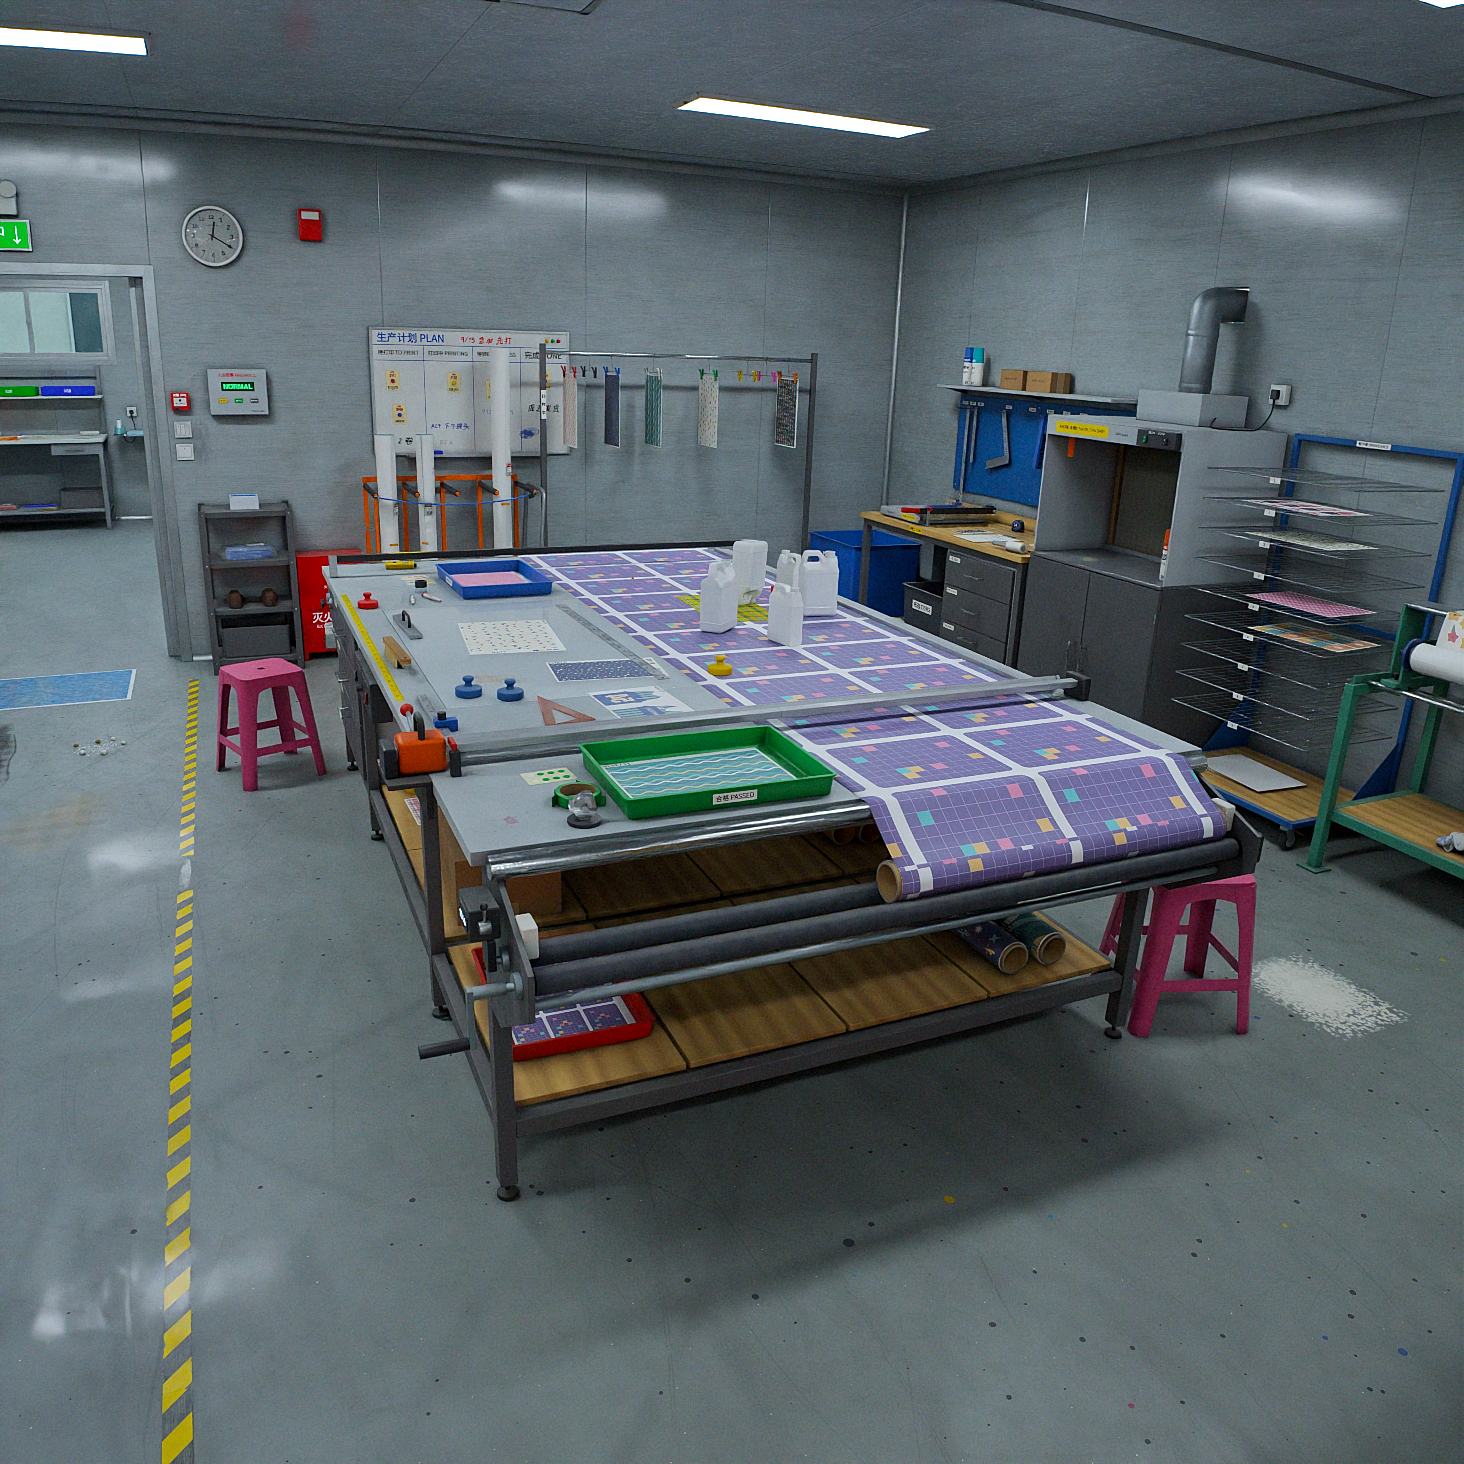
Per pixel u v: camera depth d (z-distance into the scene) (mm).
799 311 7332
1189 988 3169
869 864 3701
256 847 4155
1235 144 4999
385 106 5243
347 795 4661
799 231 7164
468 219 6348
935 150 5936
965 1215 2499
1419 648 3900
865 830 3925
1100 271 5874
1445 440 4276
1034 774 2651
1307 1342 2170
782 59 4188
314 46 4140
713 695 3157
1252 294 5022
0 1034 2970
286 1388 1996
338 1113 2746
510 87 4801
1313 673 4952
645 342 6985
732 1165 2633
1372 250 4457
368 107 5270
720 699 3123
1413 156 4243
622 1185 2554
